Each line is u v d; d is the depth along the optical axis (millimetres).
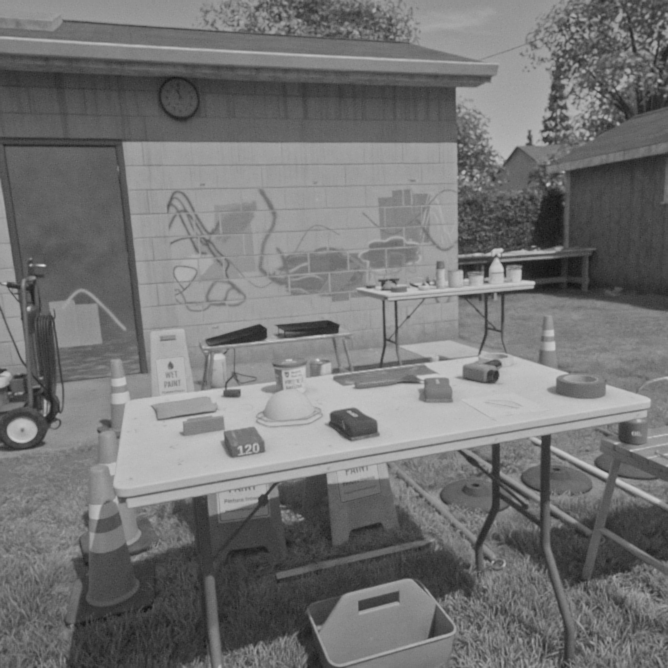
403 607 1586
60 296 4870
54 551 2203
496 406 1362
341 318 5663
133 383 4816
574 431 3215
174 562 2024
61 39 4456
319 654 1569
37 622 1785
